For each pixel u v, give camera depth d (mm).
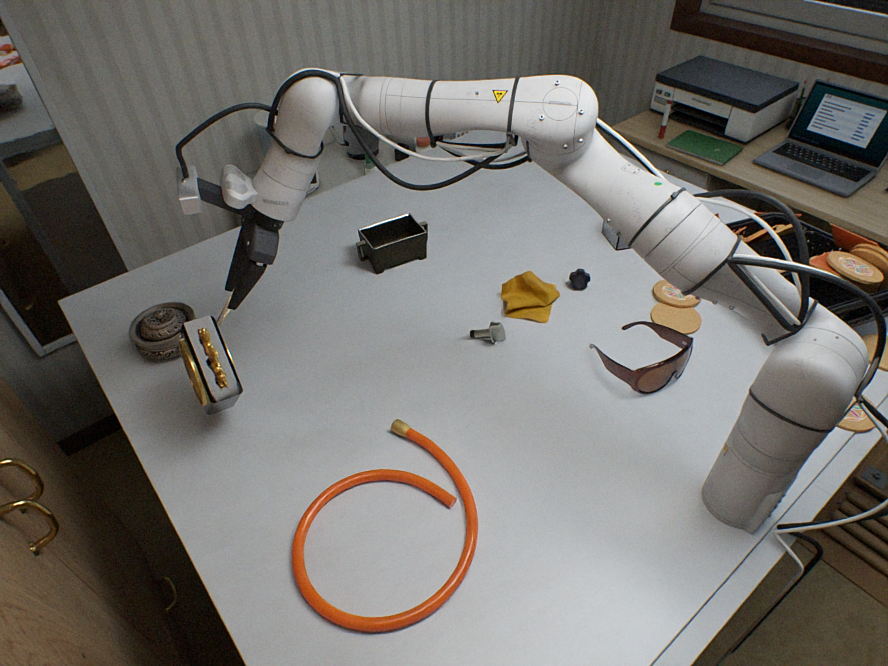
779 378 652
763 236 1204
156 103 1656
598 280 1250
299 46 1833
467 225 1419
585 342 1117
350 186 1575
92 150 1615
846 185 1801
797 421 666
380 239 1337
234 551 839
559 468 919
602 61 2779
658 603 765
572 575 796
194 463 950
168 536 1834
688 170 2036
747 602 1627
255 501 896
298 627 760
